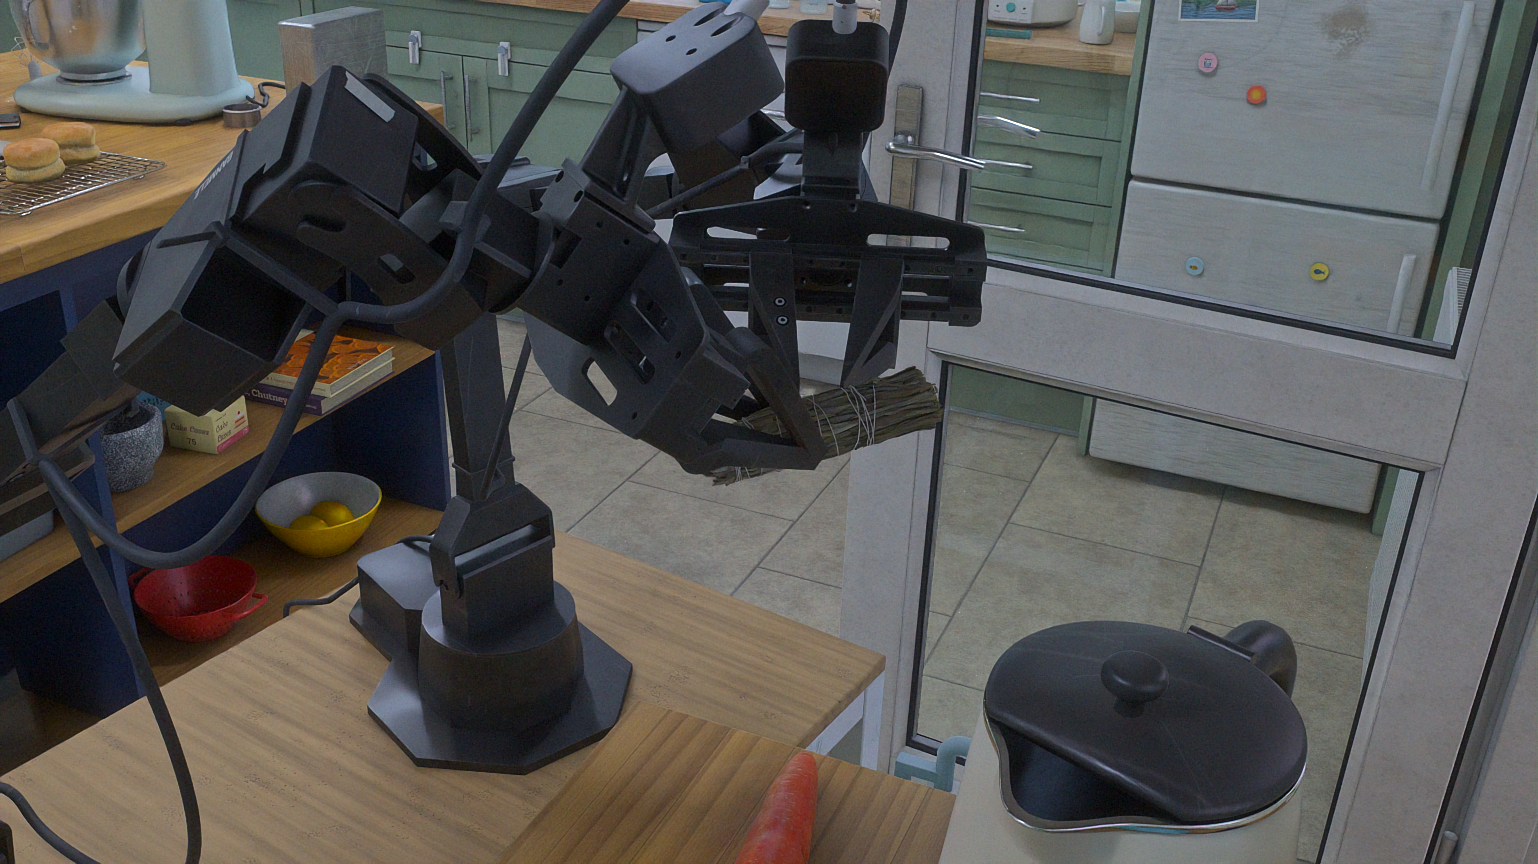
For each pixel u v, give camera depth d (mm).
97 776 1069
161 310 447
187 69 2105
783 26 3141
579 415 3359
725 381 456
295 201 430
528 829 769
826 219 674
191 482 1960
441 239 459
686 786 805
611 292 493
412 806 1053
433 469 2550
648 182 840
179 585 2245
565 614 1146
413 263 449
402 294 461
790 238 681
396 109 457
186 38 2087
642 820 779
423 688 1149
